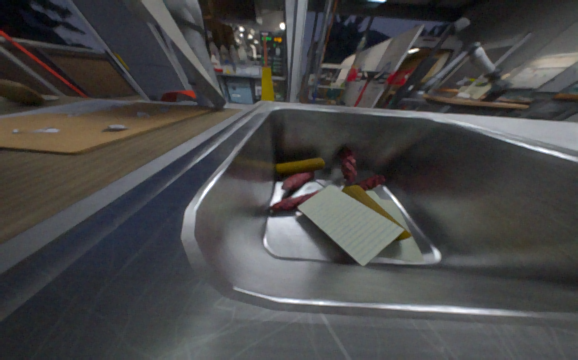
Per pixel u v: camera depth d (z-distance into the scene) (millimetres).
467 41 3023
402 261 223
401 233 203
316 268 119
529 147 168
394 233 194
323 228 224
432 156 276
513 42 2228
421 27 2092
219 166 87
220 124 166
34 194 82
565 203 141
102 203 61
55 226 51
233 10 1649
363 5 3135
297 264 148
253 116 202
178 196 64
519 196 169
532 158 165
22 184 88
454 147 243
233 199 106
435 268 214
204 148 104
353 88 4260
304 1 881
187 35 430
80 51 1068
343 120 308
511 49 2245
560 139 207
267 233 250
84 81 5512
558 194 146
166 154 99
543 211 152
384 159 390
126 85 6884
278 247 230
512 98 2074
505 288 76
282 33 1577
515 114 2250
